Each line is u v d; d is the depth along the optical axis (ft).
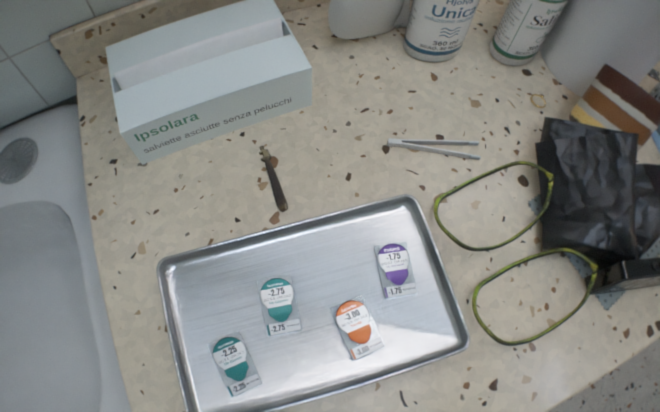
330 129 1.384
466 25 1.342
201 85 1.208
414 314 1.151
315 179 1.315
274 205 1.280
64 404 1.546
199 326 1.129
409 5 1.508
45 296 1.724
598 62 1.298
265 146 1.357
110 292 1.170
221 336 1.120
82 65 1.428
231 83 1.211
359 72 1.479
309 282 1.181
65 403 1.548
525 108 1.442
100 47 1.392
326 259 1.207
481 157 1.357
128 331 1.129
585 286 1.194
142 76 1.193
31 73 1.372
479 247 1.204
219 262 1.198
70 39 1.297
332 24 1.370
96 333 1.251
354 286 1.179
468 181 1.306
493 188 1.314
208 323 1.133
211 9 1.447
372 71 1.483
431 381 1.094
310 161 1.338
